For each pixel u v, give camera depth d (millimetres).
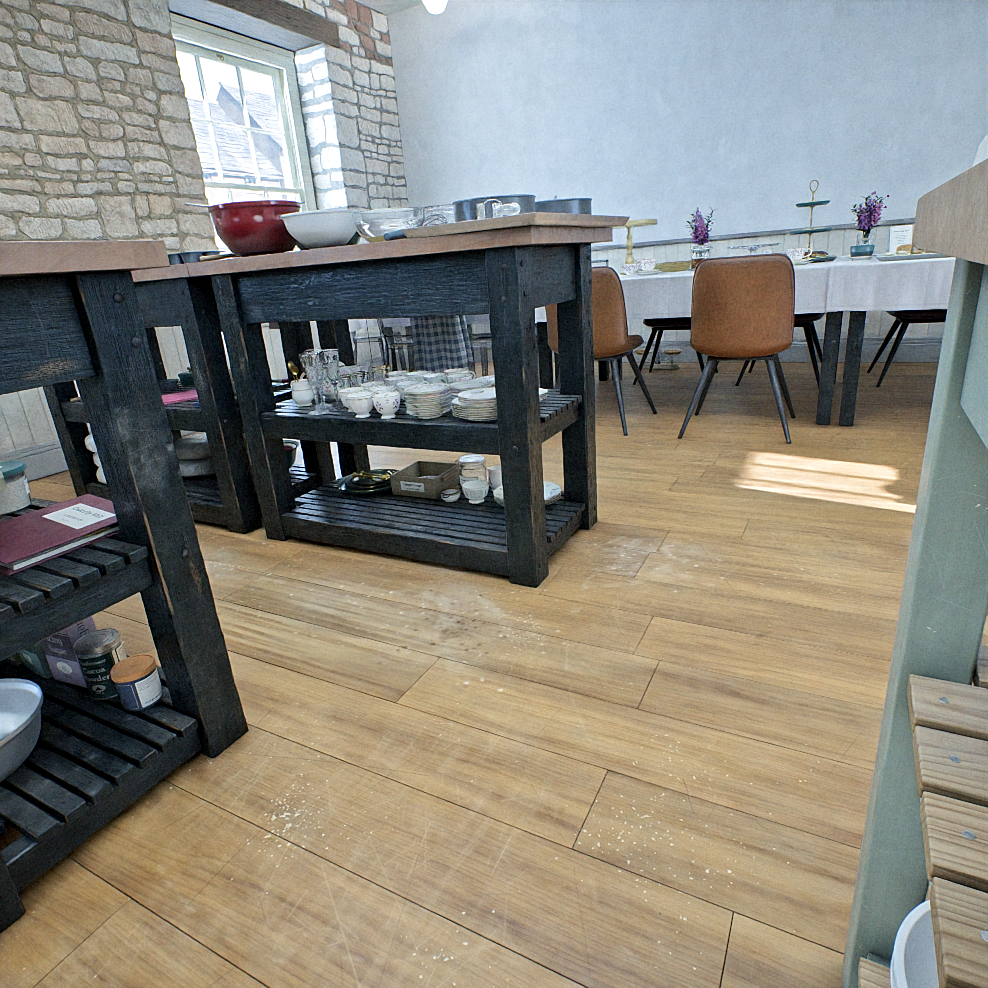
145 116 3687
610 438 3190
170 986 845
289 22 4521
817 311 2854
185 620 1156
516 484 1707
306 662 1534
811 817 1014
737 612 1595
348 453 2553
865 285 2738
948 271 2587
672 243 4939
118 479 1068
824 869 929
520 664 1460
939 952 353
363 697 1390
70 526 1129
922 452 2625
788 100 4309
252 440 2153
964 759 472
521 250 1511
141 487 1058
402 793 1126
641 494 2421
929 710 522
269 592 1896
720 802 1055
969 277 476
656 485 2501
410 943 874
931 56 3901
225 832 1076
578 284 1879
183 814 1120
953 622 560
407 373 2243
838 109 4199
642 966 823
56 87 3268
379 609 1749
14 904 946
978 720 507
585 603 1694
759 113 4411
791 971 803
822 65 4163
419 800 1108
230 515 2352
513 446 1671
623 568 1865
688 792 1080
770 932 851
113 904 965
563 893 926
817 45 4141
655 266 3704
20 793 1078
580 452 2060
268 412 2116
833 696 1277
